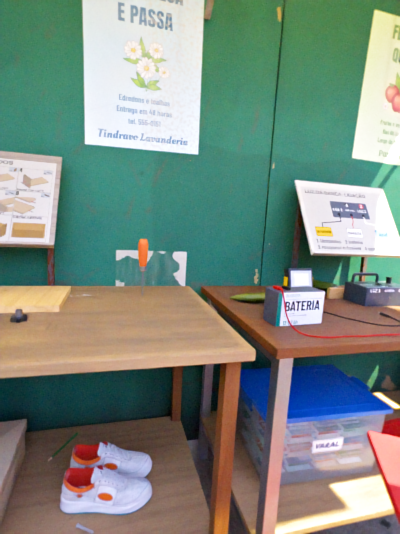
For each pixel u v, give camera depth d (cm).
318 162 136.4
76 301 95.4
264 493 77.0
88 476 91.7
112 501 86.5
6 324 73.1
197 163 122.9
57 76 106.1
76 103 108.8
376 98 138.8
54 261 115.0
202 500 92.6
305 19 125.1
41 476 98.0
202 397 131.1
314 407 100.5
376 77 137.1
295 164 133.7
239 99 123.2
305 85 129.4
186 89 117.5
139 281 124.2
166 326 78.1
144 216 120.8
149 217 121.4
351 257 148.6
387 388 167.7
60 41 104.8
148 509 88.9
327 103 133.1
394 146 145.1
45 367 55.9
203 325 80.4
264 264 137.3
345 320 91.4
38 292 96.4
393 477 42.6
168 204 122.5
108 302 96.3
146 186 119.3
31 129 106.6
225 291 120.4
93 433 118.1
